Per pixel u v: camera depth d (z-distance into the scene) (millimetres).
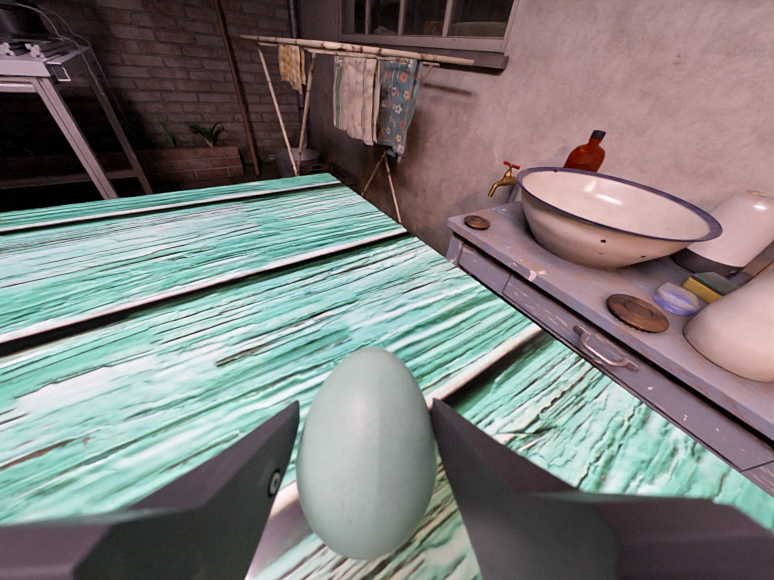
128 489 174
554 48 849
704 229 530
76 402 211
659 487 201
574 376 269
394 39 1416
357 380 105
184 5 1920
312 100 2414
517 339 300
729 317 401
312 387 237
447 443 98
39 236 366
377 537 89
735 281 612
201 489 62
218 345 261
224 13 2037
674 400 454
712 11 595
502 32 1031
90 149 924
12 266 318
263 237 411
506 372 266
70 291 296
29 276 308
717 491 202
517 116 1002
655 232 633
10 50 805
